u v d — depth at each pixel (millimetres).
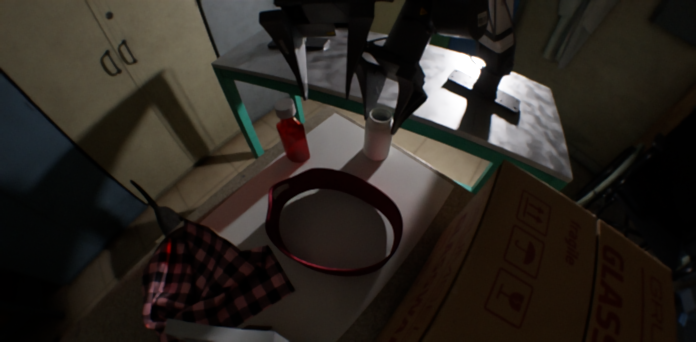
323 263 302
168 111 1081
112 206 1014
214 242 302
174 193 1328
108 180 940
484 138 424
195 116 1240
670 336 66
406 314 188
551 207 145
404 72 249
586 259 116
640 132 875
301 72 241
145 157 1087
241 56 666
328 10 175
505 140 420
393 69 283
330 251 312
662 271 94
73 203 797
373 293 276
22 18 343
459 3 208
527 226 138
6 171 467
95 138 797
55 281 784
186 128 1229
